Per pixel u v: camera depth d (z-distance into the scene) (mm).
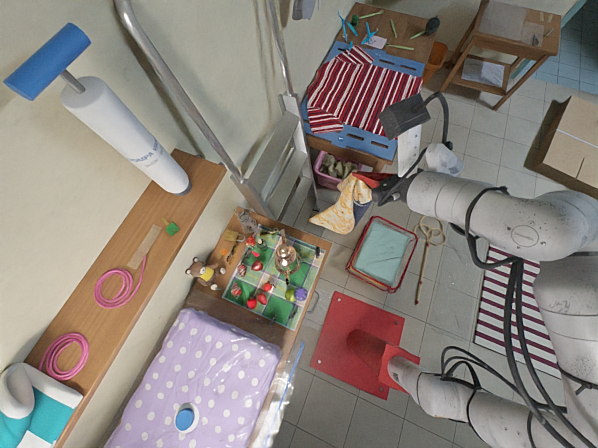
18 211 349
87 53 356
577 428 263
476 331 1572
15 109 307
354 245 1793
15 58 291
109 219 492
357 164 1914
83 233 452
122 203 507
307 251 969
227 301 910
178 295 870
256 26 716
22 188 343
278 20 743
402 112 356
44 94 328
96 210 459
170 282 790
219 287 928
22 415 349
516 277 279
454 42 2257
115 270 480
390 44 1485
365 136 1244
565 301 247
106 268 488
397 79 1369
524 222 249
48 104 336
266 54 827
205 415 661
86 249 469
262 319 886
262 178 896
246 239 992
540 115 2170
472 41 1812
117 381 718
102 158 434
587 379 245
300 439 1404
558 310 254
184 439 644
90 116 305
